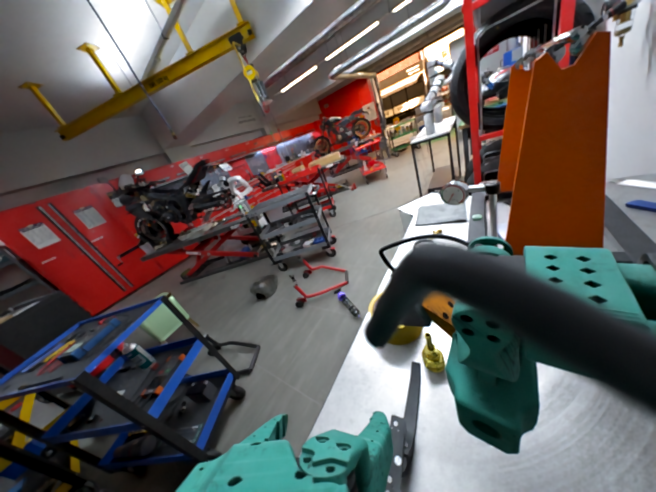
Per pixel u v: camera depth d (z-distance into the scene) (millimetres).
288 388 1304
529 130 334
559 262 94
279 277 2548
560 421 245
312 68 4508
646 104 713
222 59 2662
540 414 255
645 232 410
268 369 1475
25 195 3420
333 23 3491
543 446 234
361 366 384
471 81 1211
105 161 4022
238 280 2885
